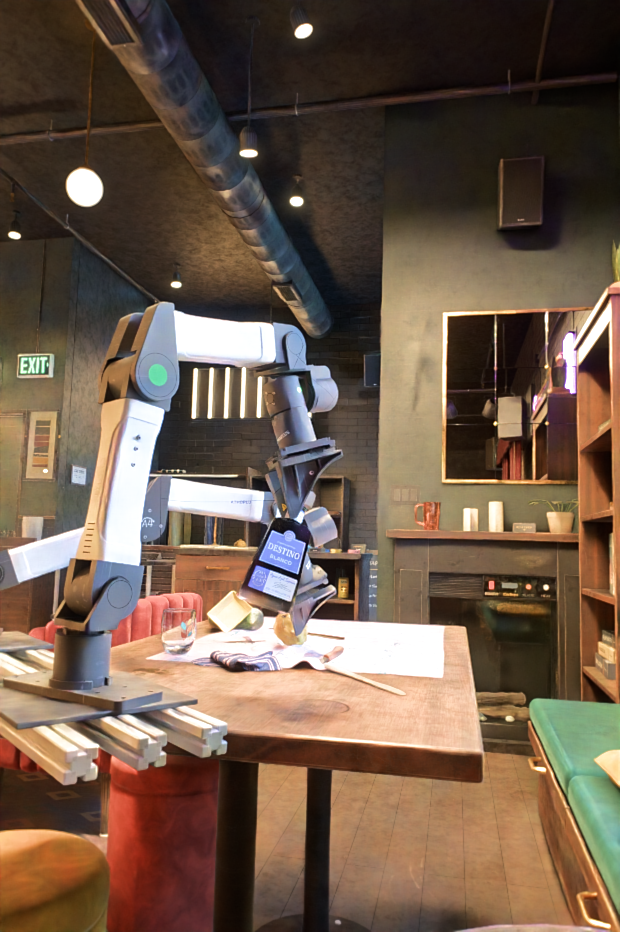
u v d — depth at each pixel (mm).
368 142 4535
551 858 2174
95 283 6452
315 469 1018
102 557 788
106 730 694
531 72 3829
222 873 1006
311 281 6369
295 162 4797
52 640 2234
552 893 1952
